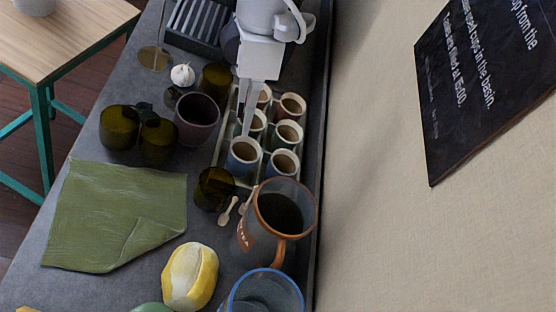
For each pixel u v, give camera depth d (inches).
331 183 37.61
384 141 30.01
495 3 21.97
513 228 16.75
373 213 28.30
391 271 24.13
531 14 19.12
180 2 46.98
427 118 24.91
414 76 28.70
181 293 30.05
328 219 35.70
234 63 25.63
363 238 28.59
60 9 45.00
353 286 27.92
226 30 25.46
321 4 59.37
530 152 17.09
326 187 38.53
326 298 31.38
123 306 30.26
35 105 42.01
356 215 30.71
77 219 31.98
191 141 36.81
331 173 38.39
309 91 49.60
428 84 26.02
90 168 34.62
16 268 29.13
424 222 22.52
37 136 46.24
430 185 22.61
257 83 25.61
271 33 24.88
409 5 33.17
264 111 44.85
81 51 43.07
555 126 16.30
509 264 16.40
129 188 34.85
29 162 67.51
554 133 16.25
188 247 31.96
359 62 40.37
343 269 30.10
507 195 17.56
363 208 29.96
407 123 27.61
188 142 36.97
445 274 19.73
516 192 17.16
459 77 23.06
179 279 30.26
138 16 49.20
